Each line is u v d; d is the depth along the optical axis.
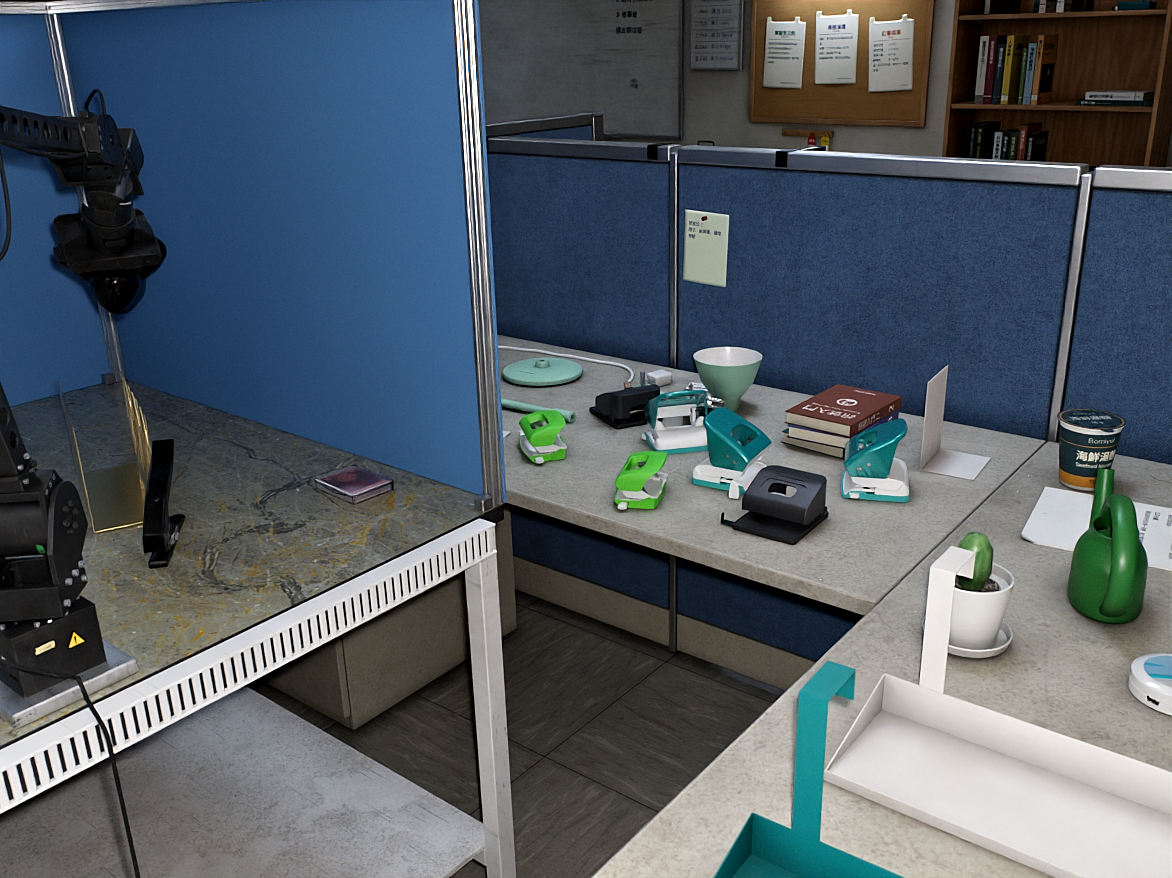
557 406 2.094
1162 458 1.780
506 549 2.624
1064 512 1.579
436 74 1.341
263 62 1.549
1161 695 1.114
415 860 1.658
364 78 1.425
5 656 1.042
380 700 2.378
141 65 1.748
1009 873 0.912
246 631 1.189
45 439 1.782
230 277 1.761
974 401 1.951
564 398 2.139
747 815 0.987
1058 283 1.802
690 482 1.724
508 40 6.119
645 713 2.390
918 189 1.902
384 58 1.391
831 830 0.966
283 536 1.410
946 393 1.980
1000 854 0.933
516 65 6.135
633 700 2.438
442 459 1.551
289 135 1.559
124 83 1.795
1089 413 1.672
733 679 2.508
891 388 2.045
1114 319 1.764
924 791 1.011
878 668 1.209
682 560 2.496
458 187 1.374
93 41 1.818
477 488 1.520
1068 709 1.128
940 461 1.779
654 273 2.309
